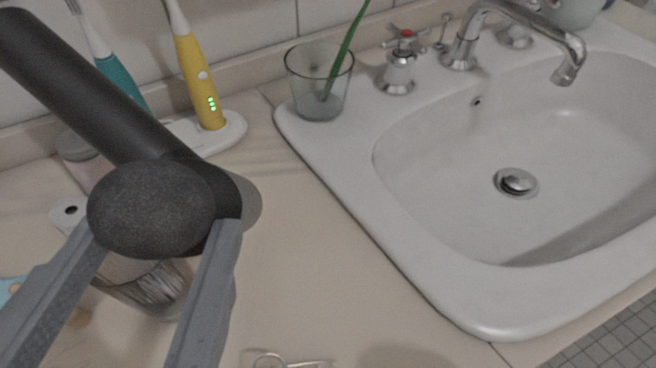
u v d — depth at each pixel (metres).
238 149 0.541
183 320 0.151
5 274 0.437
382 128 0.544
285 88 0.611
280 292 0.427
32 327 0.146
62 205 0.431
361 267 0.444
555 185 0.651
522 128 0.716
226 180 0.228
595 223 0.601
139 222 0.162
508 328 0.391
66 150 0.401
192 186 0.174
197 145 0.526
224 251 0.180
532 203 0.630
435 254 0.436
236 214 0.226
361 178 0.495
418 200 0.628
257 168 0.522
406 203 0.622
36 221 0.476
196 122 0.549
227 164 0.526
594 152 0.686
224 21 0.521
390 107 0.566
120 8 0.448
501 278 0.421
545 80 0.680
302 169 0.522
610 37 0.661
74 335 0.401
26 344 0.142
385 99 0.575
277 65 0.599
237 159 0.531
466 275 0.422
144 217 0.162
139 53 0.500
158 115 0.566
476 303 0.405
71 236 0.183
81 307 0.417
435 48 0.639
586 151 0.688
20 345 0.140
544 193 0.642
